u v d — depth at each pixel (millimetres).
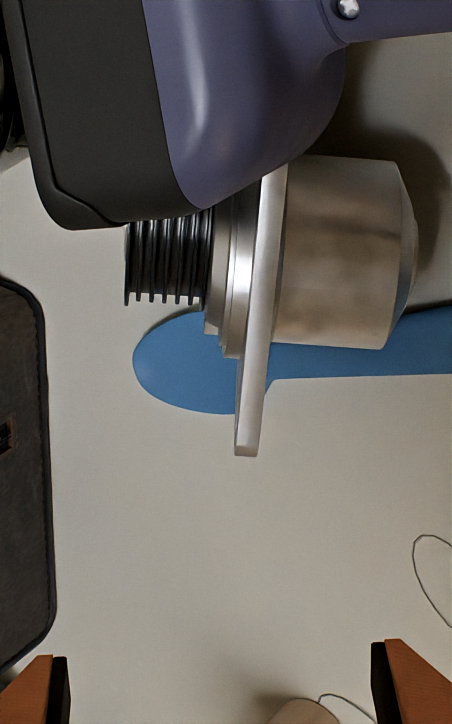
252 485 503
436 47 397
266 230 368
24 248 520
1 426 528
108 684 593
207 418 502
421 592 479
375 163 399
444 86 401
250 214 378
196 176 300
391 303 388
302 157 398
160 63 293
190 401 493
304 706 526
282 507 499
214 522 520
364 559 487
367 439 466
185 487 522
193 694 565
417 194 420
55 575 584
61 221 318
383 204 387
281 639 525
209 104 293
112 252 496
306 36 303
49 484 560
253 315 378
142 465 530
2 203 517
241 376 391
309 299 388
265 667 536
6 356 516
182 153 298
